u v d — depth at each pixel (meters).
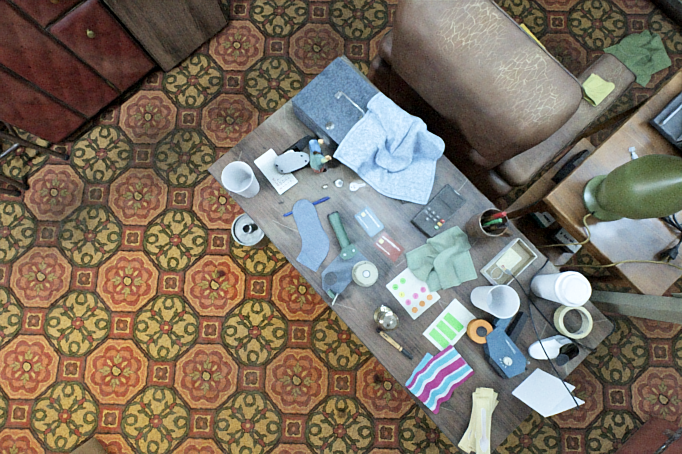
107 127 1.754
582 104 1.105
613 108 1.755
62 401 1.585
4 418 1.576
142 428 1.568
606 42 1.802
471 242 0.930
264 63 1.795
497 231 0.874
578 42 1.803
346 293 0.914
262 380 1.593
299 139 0.969
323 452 1.552
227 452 1.554
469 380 0.884
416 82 0.944
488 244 0.929
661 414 1.567
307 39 1.811
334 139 0.873
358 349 1.609
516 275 0.889
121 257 1.669
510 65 0.709
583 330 0.885
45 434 1.567
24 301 1.644
